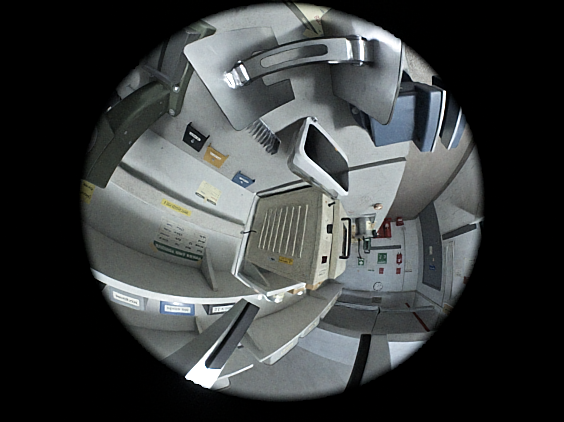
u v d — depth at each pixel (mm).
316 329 996
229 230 438
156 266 171
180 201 299
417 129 65
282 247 382
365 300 2063
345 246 518
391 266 2076
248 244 511
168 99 107
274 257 383
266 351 206
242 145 299
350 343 585
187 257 308
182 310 130
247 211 584
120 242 112
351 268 2911
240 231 479
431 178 811
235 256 486
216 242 418
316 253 297
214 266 386
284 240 391
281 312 583
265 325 406
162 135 239
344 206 550
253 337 265
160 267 181
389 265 2135
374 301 1859
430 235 1169
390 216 2452
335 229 408
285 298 685
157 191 232
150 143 213
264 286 367
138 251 163
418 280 1210
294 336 328
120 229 121
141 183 185
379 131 102
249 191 610
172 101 119
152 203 216
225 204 480
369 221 596
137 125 72
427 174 811
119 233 115
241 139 277
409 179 1083
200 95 144
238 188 544
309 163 163
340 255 394
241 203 549
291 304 726
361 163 269
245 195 573
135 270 92
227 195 493
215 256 401
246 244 535
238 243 513
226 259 437
